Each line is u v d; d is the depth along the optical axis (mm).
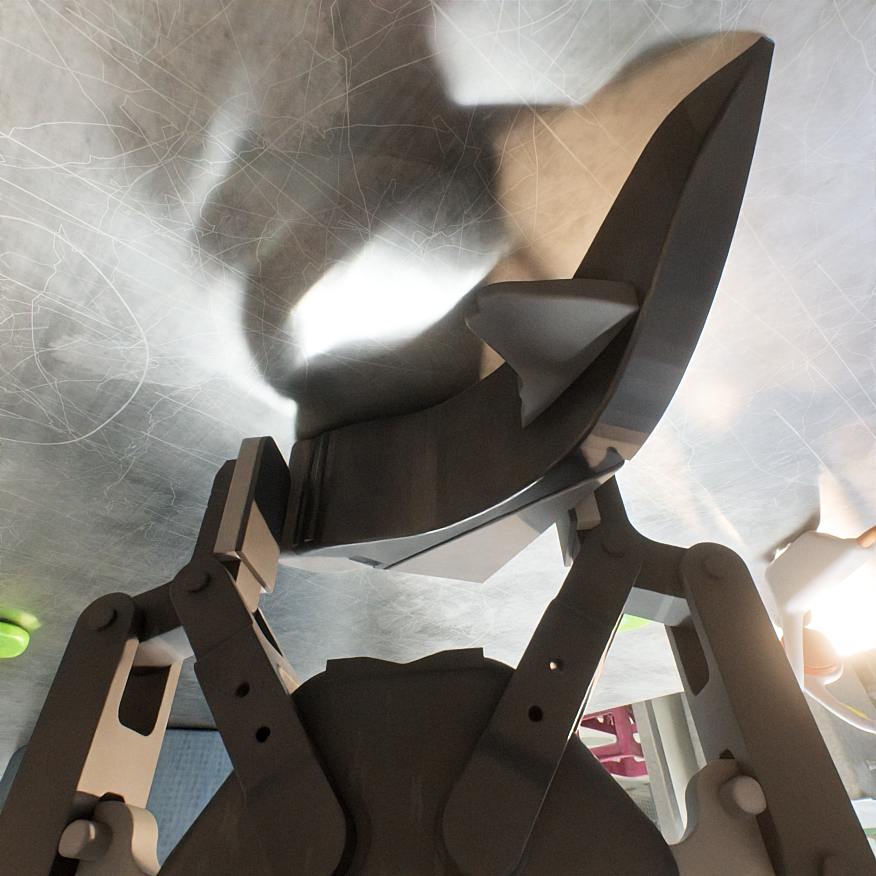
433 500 146
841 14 99
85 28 99
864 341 154
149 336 149
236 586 127
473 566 158
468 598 276
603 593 114
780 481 204
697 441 186
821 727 2007
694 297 99
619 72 104
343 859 87
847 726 2081
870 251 134
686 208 96
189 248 129
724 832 95
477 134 112
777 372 162
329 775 96
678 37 101
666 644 325
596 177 119
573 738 101
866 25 101
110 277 135
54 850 97
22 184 119
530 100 107
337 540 150
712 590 113
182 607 122
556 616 107
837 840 87
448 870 89
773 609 288
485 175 118
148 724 126
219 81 104
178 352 153
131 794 116
